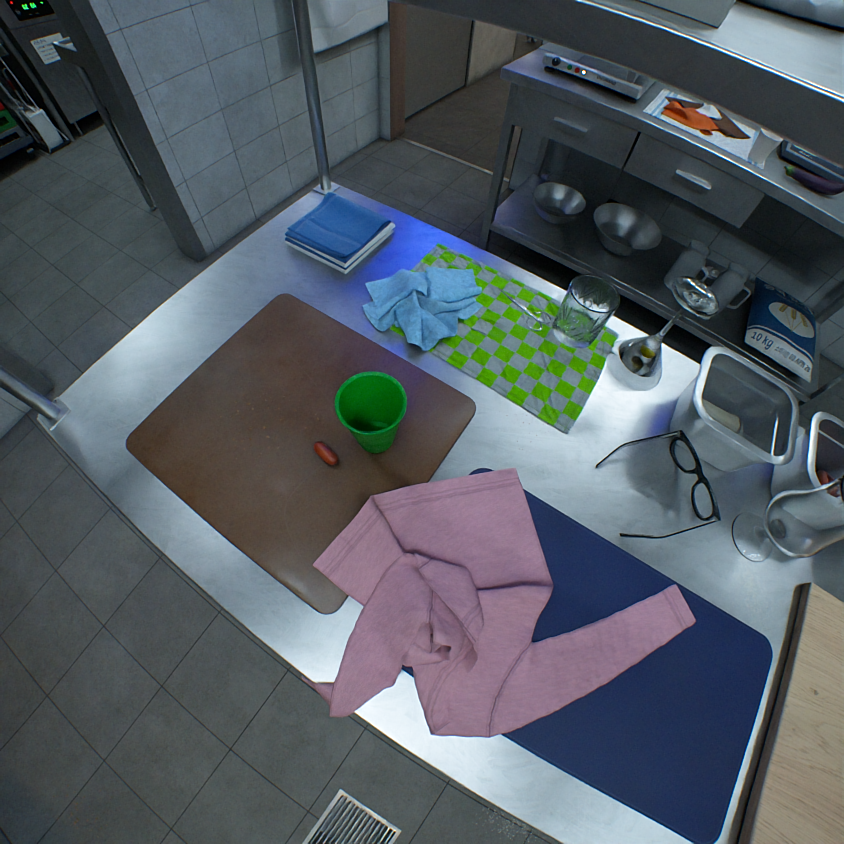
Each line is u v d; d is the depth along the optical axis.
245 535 0.481
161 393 0.579
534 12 0.213
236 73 1.482
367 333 0.651
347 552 0.479
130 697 1.060
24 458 1.378
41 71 2.074
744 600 0.487
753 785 0.379
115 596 1.194
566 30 0.213
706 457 0.570
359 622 0.453
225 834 0.916
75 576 1.206
